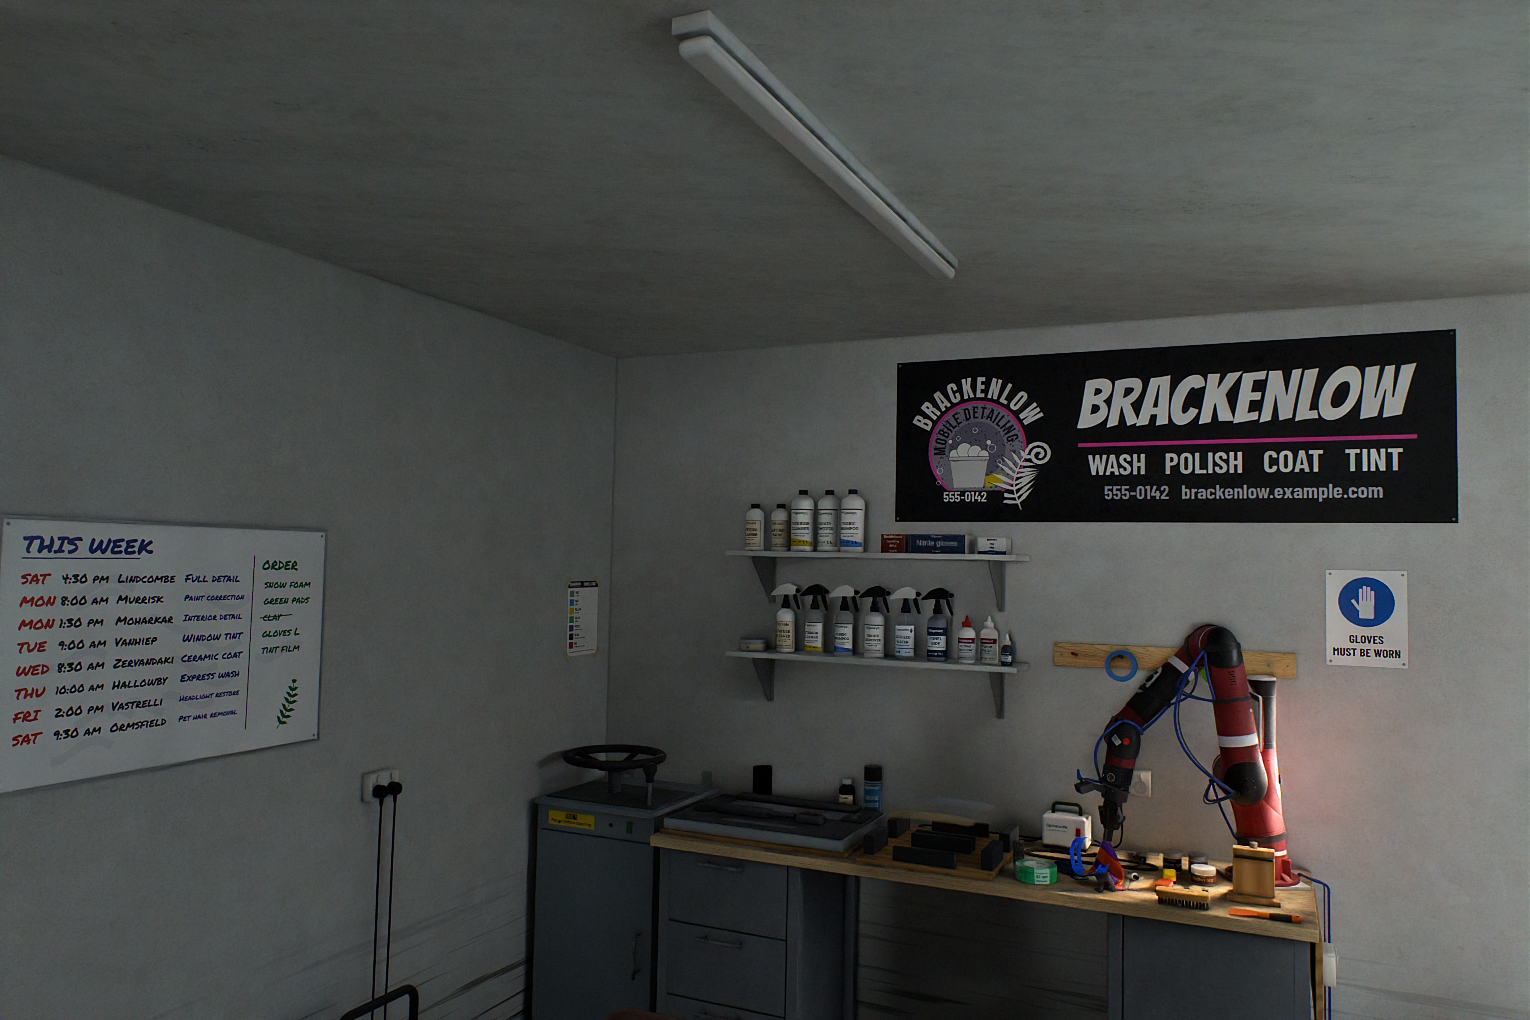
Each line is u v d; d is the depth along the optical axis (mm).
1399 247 2883
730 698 4343
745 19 1744
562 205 2678
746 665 4322
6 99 2112
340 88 2032
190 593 2805
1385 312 3459
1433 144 2192
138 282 2691
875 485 4139
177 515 2784
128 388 2666
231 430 2930
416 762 3558
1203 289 3351
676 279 3358
